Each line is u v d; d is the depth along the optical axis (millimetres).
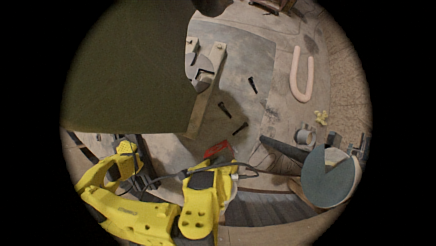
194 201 65
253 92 297
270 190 865
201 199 66
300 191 640
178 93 137
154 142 297
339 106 997
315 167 259
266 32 1171
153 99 83
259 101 297
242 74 295
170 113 131
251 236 216
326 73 1203
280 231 226
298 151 544
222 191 117
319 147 272
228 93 297
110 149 295
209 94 264
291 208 581
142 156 255
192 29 288
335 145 213
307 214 467
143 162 252
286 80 1197
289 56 1187
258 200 690
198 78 260
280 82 1196
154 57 63
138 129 72
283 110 1208
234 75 295
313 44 1183
